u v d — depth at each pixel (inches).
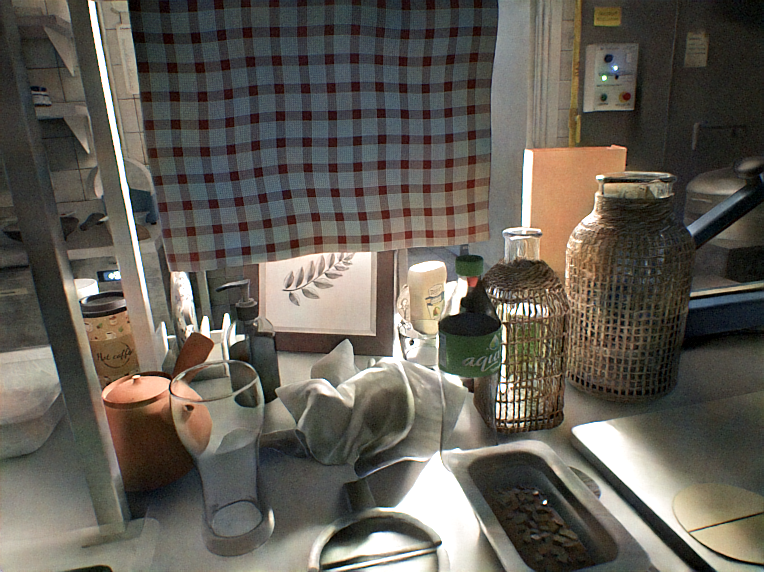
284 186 28.03
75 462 25.73
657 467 22.01
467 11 27.49
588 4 109.22
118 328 29.50
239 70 26.02
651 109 119.13
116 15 91.96
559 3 107.33
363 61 27.10
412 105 28.30
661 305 26.00
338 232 29.37
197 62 25.49
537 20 121.19
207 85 25.89
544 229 37.97
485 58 28.41
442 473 23.58
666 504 19.90
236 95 26.35
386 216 29.61
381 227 29.74
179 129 26.05
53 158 96.27
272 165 27.62
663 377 27.47
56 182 97.52
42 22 80.11
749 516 18.92
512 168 128.27
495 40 28.23
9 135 16.09
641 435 24.25
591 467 23.38
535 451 20.53
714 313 34.75
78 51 24.46
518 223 128.58
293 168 27.83
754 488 20.40
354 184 28.76
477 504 17.89
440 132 29.27
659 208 25.89
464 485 18.87
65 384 18.65
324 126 27.54
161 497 22.95
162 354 35.96
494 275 25.16
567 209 37.38
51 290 17.65
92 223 91.95
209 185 27.11
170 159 26.40
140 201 90.53
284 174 27.84
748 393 28.53
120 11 91.87
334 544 19.68
